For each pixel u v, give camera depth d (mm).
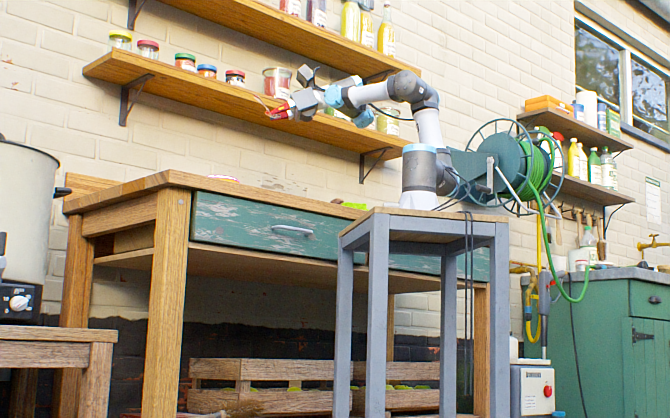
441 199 3516
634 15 5183
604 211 4588
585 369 3569
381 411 1677
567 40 4494
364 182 3168
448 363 2111
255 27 2734
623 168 4836
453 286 2151
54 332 1724
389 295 3097
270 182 2815
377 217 1745
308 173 2951
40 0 2273
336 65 3070
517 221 3932
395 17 3412
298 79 2296
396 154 3160
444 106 3603
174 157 2539
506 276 1821
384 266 1732
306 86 2288
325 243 2177
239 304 2664
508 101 3988
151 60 2289
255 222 2009
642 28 5259
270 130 2841
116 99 2412
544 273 3490
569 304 3675
